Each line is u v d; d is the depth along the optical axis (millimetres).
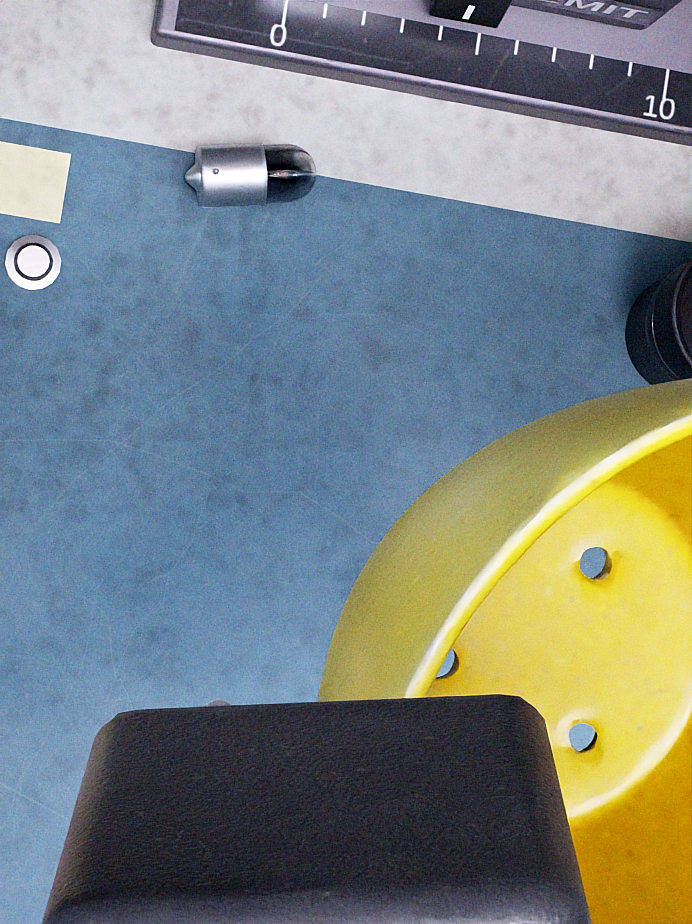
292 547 610
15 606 597
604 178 628
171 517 605
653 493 313
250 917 136
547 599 313
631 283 628
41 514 599
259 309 611
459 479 264
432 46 607
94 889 138
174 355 607
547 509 234
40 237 601
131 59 609
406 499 615
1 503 598
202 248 609
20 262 598
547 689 316
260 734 161
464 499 253
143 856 142
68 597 600
